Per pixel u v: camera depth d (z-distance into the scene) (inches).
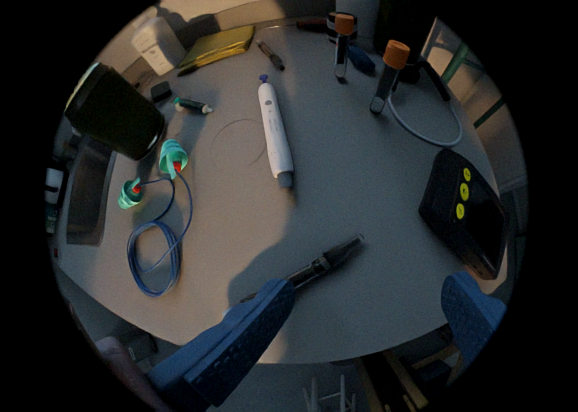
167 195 5.80
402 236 4.39
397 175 4.78
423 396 5.36
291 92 5.99
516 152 6.86
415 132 4.83
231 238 5.08
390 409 6.23
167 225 5.53
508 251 24.97
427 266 4.03
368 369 15.05
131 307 5.07
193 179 5.73
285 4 7.12
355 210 4.76
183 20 6.64
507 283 21.84
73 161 11.80
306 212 4.94
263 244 4.92
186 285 4.96
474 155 4.35
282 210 5.05
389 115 5.25
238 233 5.08
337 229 4.73
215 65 7.48
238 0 6.32
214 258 5.02
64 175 10.33
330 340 4.03
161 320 4.78
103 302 5.40
